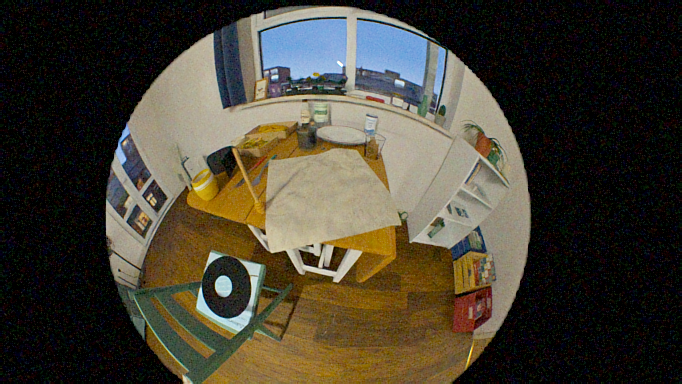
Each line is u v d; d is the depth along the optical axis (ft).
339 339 2.141
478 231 2.664
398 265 3.114
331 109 2.122
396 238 3.591
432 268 2.922
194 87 1.361
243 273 1.623
